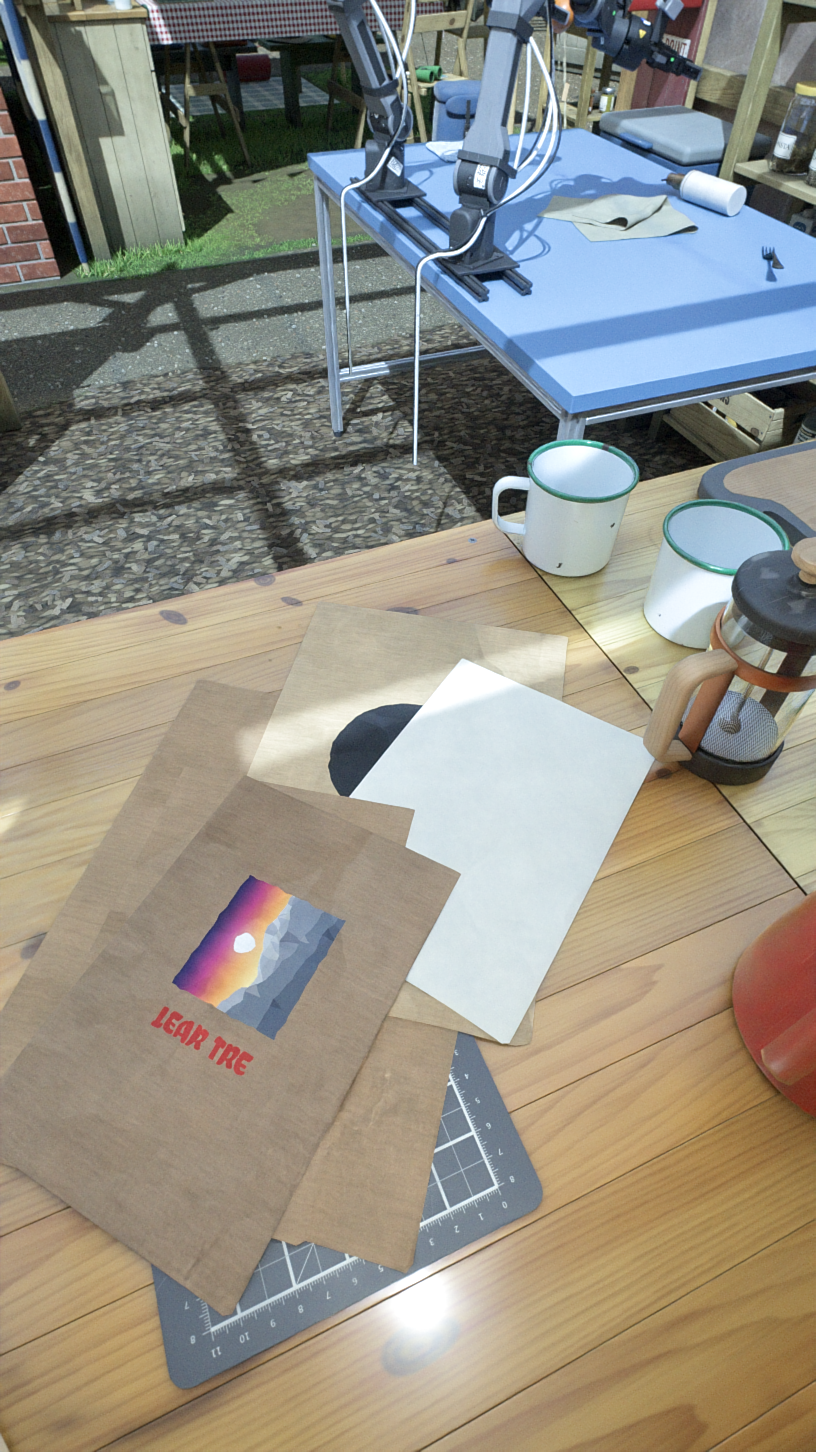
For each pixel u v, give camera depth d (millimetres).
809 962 341
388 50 1446
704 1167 362
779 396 2296
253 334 3058
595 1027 404
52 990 413
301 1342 319
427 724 537
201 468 2407
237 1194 347
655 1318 325
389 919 436
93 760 519
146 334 3051
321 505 2277
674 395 1191
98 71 3112
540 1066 391
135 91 3202
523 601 630
